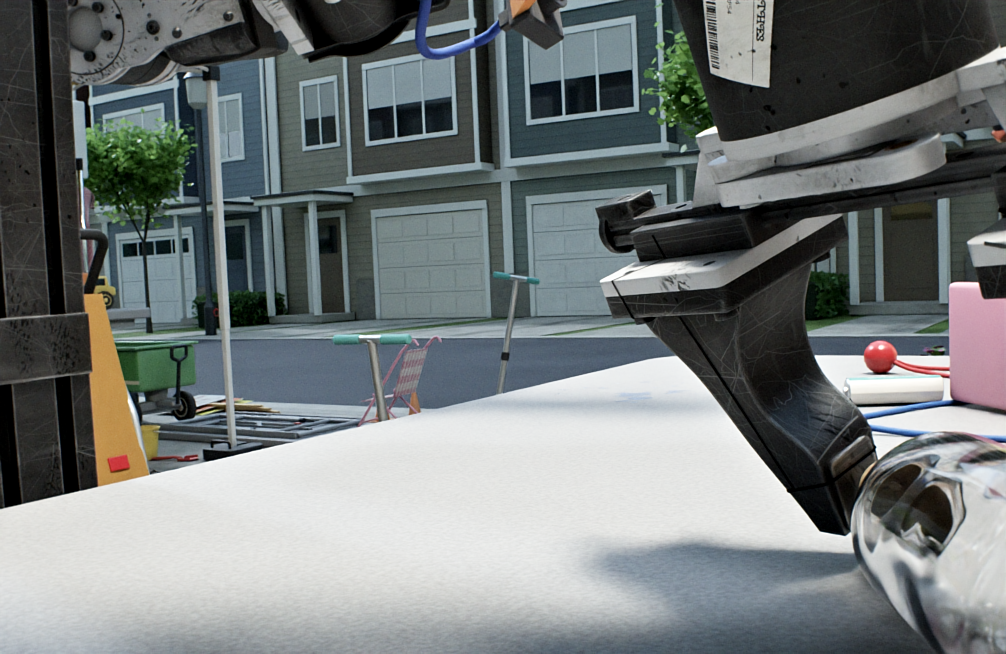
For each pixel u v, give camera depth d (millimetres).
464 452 437
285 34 564
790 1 171
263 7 540
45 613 235
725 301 221
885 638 199
